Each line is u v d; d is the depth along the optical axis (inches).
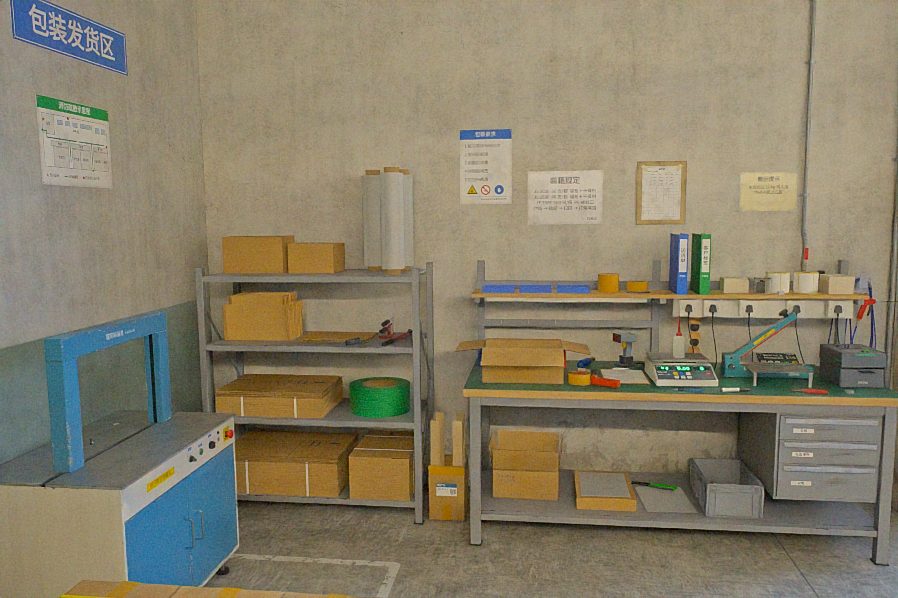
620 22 159.31
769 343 163.29
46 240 119.89
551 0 160.60
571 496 152.41
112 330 112.17
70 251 126.00
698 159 160.60
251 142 173.03
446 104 166.17
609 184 163.65
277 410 157.53
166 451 111.74
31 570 100.66
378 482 155.29
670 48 158.63
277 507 164.16
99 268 134.27
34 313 117.17
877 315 159.67
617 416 169.59
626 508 144.65
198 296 155.07
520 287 156.20
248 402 158.32
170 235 159.80
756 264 161.65
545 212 166.03
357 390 157.49
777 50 155.93
